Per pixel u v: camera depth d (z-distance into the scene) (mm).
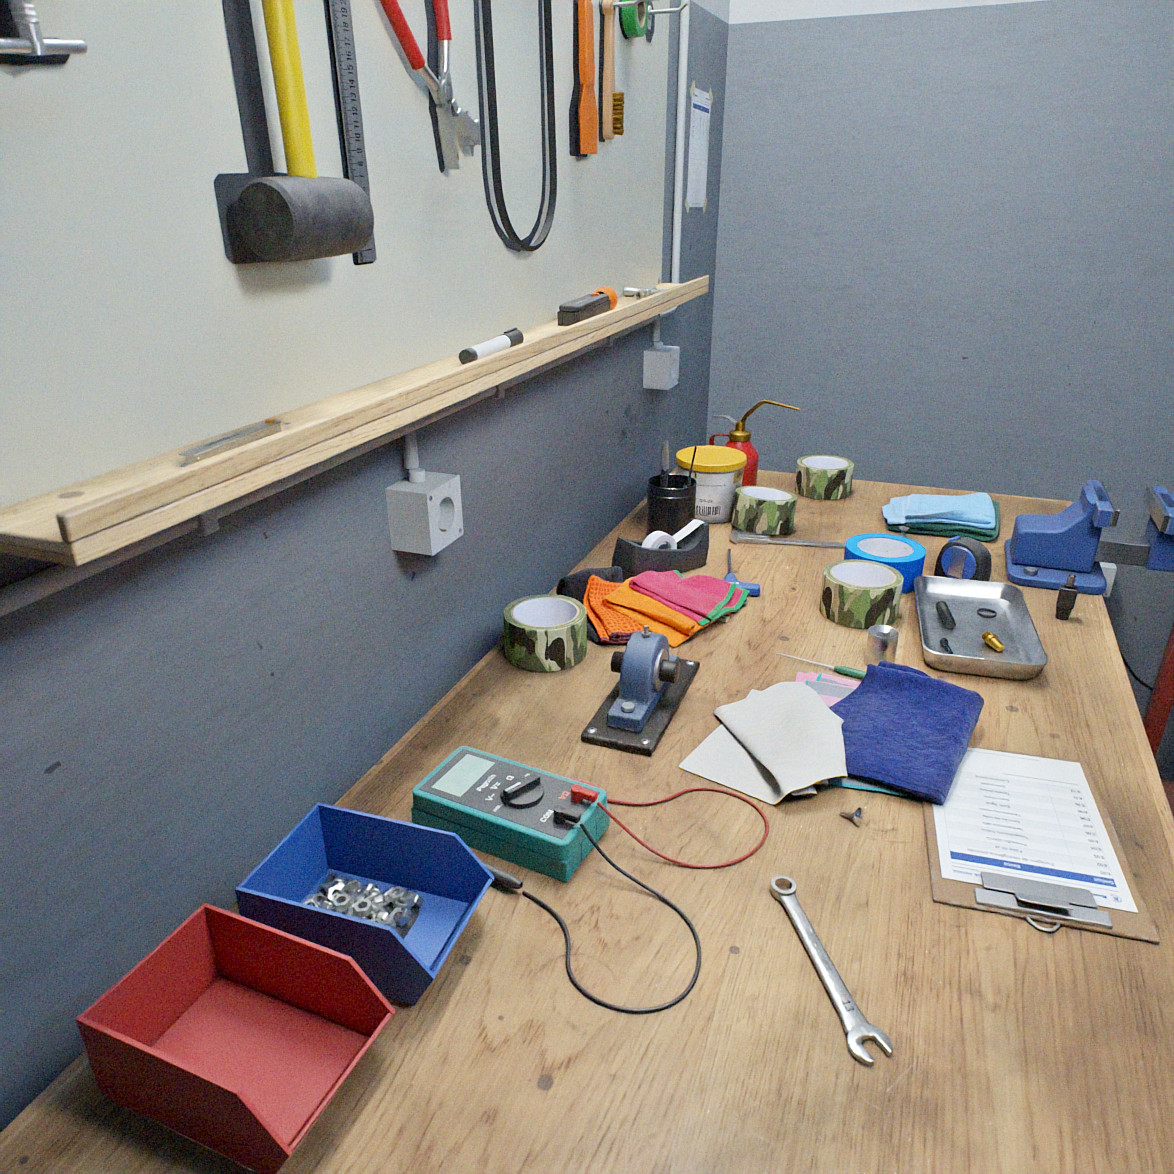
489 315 1049
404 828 721
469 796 806
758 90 1910
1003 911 727
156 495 519
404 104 835
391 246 848
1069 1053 615
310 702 869
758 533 1481
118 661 647
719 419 2225
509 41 999
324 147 741
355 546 900
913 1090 590
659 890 754
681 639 1152
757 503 1466
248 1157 536
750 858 789
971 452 2040
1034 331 1900
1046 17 1692
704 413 2199
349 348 811
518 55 1023
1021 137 1777
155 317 609
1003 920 723
